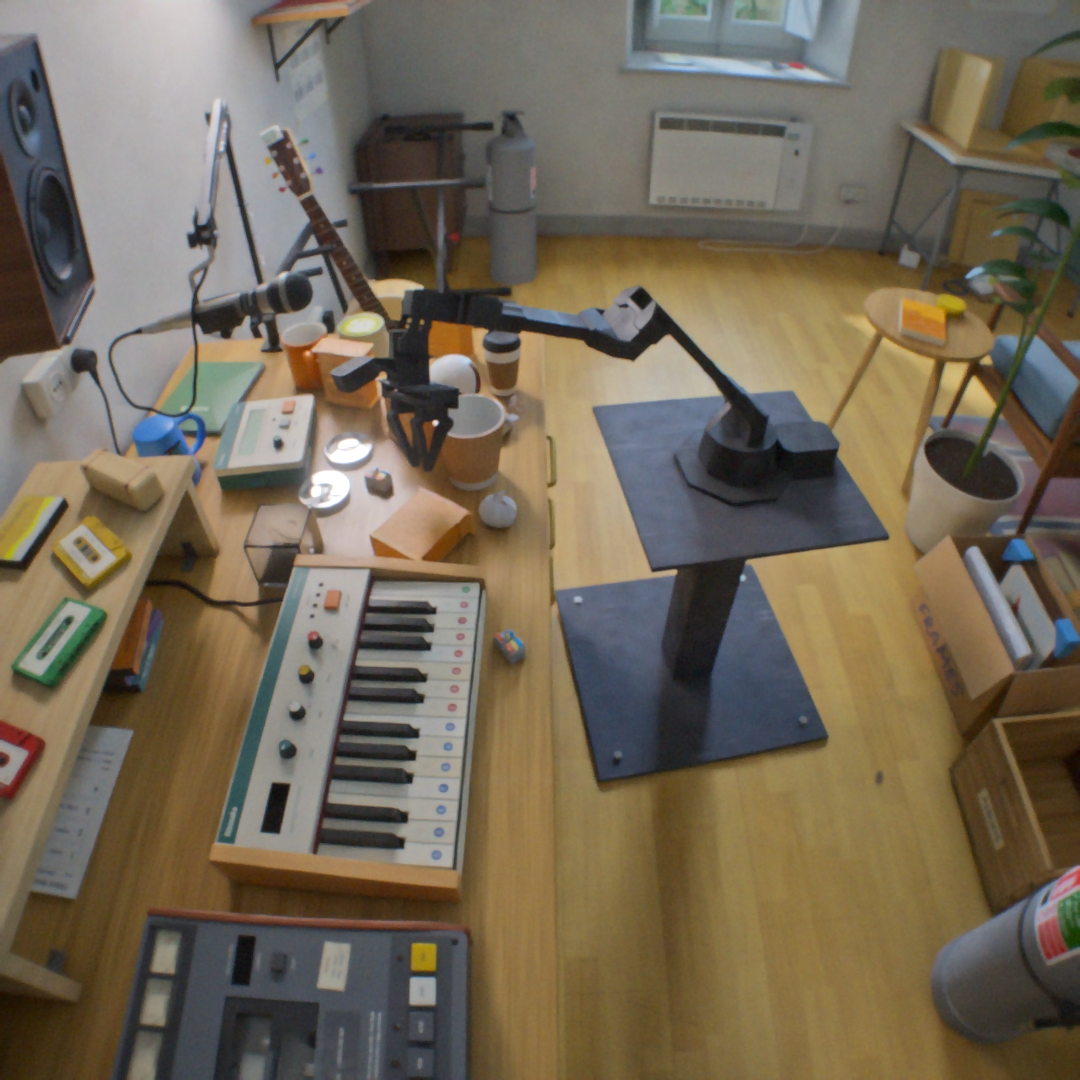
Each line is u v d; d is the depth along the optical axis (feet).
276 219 6.326
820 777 5.016
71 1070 1.785
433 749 2.439
